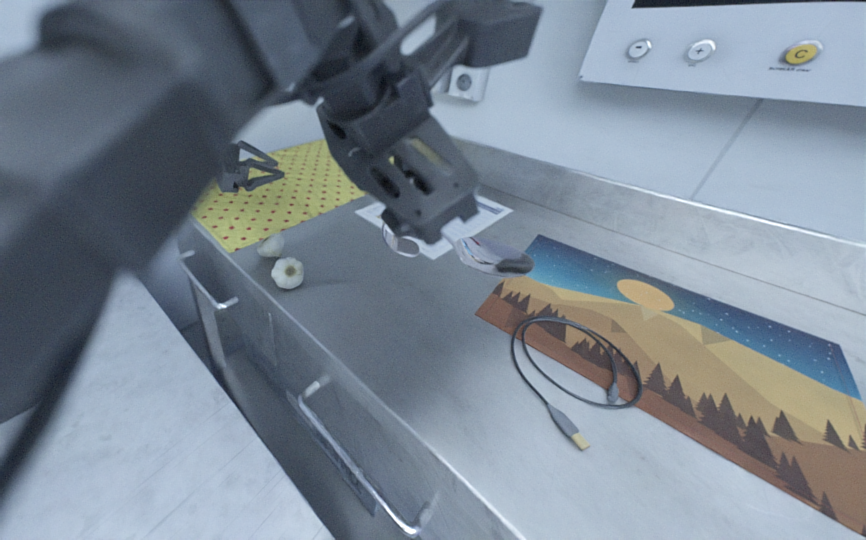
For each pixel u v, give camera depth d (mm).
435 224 178
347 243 638
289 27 107
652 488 322
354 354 429
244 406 1067
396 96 195
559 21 688
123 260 61
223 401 527
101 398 526
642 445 352
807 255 550
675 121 619
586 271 589
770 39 473
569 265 601
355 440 477
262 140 1103
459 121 911
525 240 670
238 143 609
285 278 511
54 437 479
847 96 449
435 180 184
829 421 386
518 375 412
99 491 429
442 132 200
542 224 726
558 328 475
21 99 59
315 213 728
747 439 364
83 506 417
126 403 520
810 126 528
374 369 412
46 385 66
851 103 449
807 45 454
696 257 635
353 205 766
